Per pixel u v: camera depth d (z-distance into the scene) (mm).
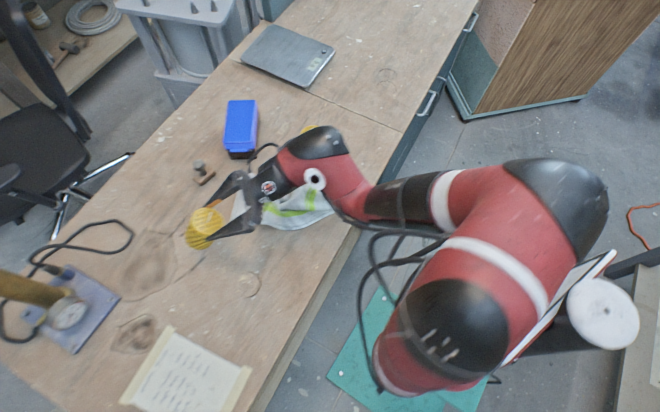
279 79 1155
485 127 2207
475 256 302
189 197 957
